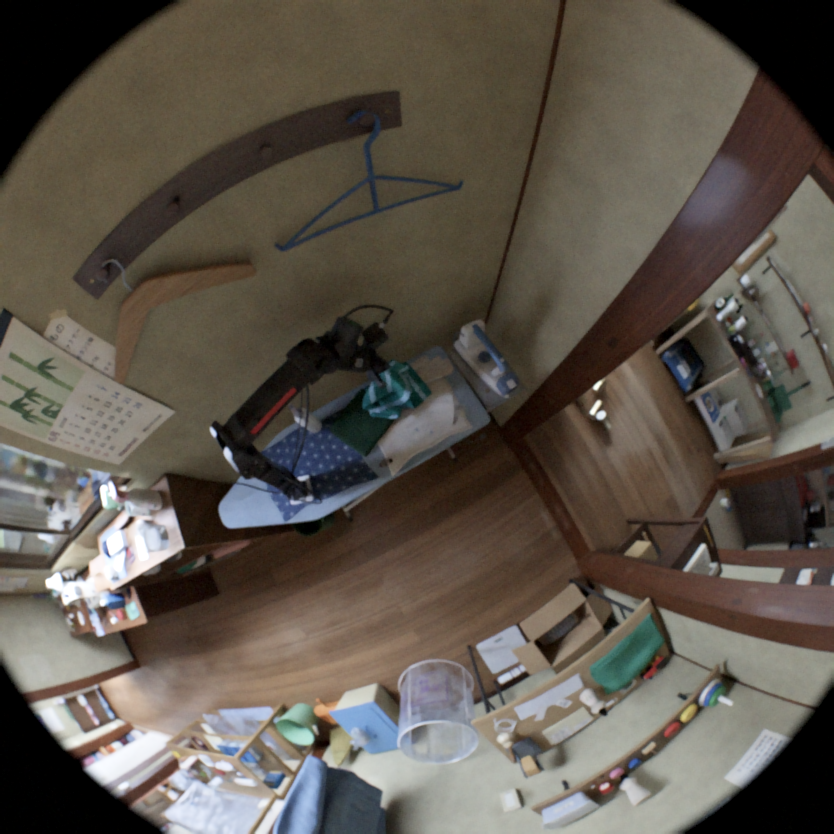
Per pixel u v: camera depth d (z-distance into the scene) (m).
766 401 0.964
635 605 0.889
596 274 0.506
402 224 0.501
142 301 0.265
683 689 0.381
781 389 0.858
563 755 0.442
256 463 0.467
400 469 0.840
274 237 0.376
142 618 0.650
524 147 0.394
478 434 1.663
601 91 0.167
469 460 1.618
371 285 0.629
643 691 0.534
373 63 0.155
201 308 0.396
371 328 0.586
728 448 1.372
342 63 0.141
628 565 1.005
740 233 0.151
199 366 0.507
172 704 0.858
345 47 0.115
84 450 0.355
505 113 0.299
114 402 0.368
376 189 0.393
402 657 1.258
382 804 0.377
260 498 0.812
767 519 0.978
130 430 0.461
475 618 1.333
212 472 0.939
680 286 0.320
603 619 1.087
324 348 0.496
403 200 0.443
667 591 0.647
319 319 0.635
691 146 0.128
